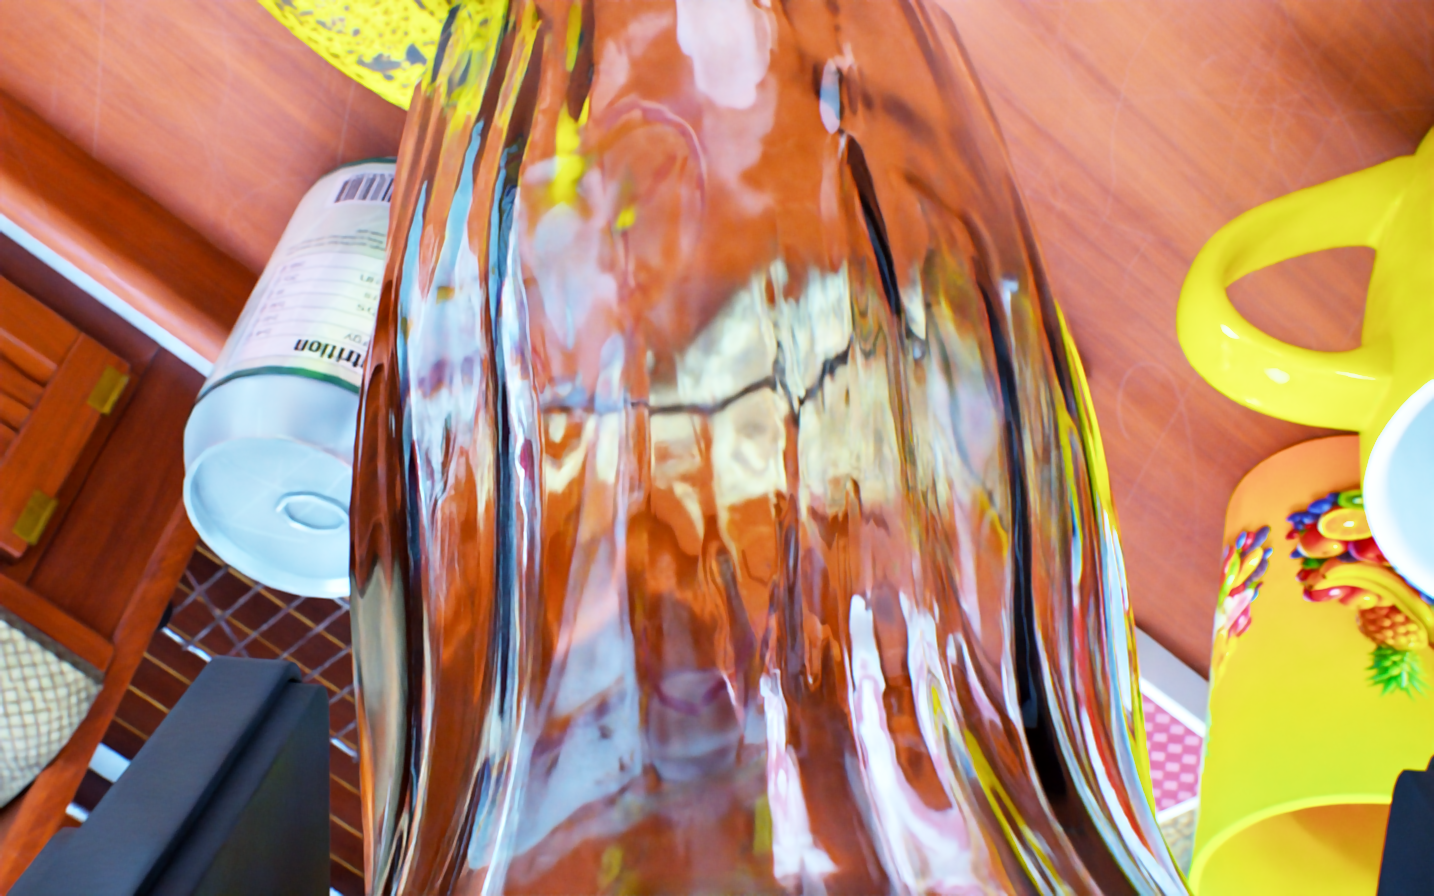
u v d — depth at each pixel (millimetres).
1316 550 506
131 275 568
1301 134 476
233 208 578
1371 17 452
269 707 122
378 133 546
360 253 506
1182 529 573
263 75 542
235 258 591
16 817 1455
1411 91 462
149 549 1603
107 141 572
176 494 1645
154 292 570
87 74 557
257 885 114
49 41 552
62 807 1443
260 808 113
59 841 120
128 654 1536
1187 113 480
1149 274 515
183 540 1617
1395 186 442
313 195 537
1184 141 485
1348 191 440
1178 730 603
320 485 482
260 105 549
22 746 1443
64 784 1452
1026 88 486
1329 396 403
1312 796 449
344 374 477
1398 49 455
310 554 501
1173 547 578
